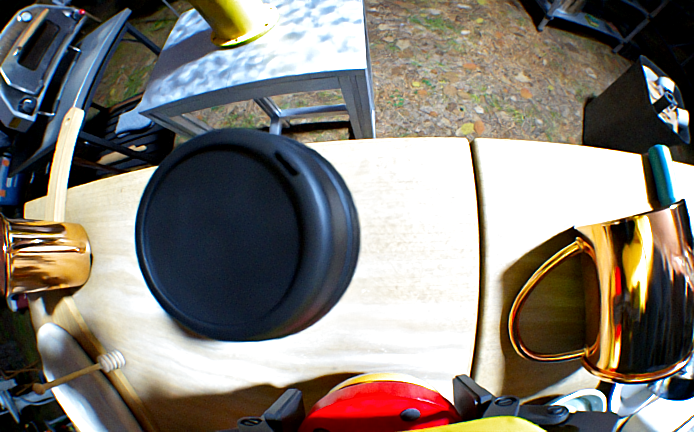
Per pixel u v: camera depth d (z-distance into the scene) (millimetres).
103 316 187
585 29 892
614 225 85
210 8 238
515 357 138
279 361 160
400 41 1048
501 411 68
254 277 55
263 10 295
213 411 164
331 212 52
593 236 100
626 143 653
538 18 949
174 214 59
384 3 1081
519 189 146
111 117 1010
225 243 56
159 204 60
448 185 153
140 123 887
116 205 190
